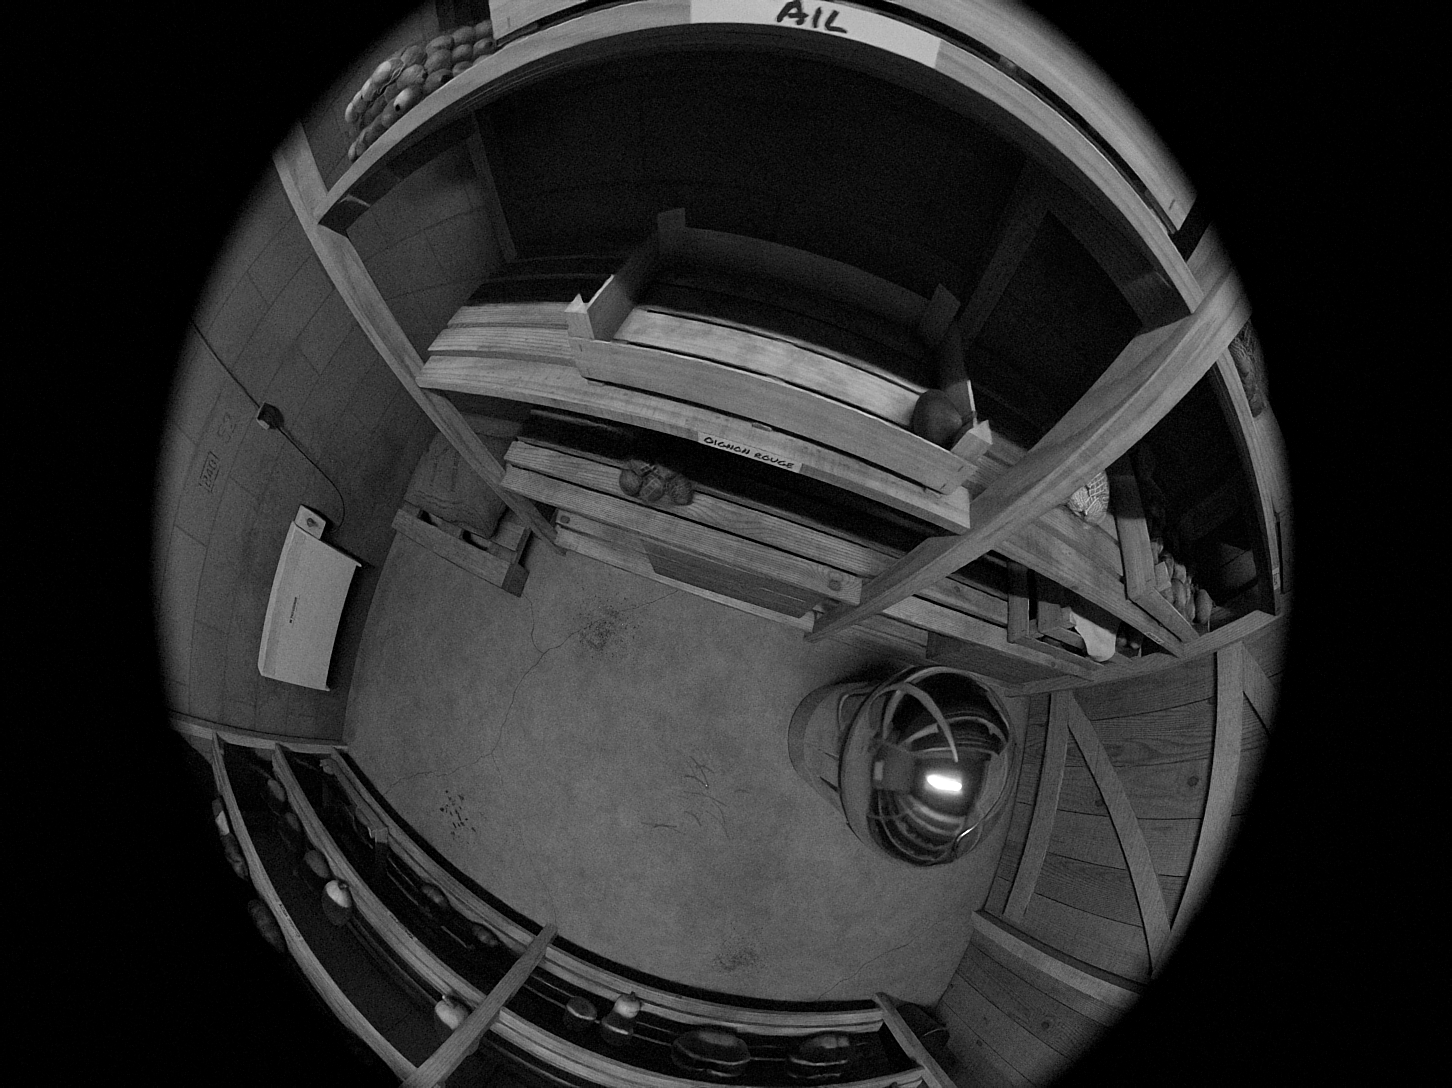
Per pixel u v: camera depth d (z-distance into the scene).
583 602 1.213
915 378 0.434
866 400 0.412
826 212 0.426
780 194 0.422
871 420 0.323
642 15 0.054
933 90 0.109
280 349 0.371
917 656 1.063
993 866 0.873
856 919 0.856
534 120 0.308
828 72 0.211
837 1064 0.424
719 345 0.433
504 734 1.043
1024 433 0.436
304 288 0.369
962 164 0.253
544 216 0.516
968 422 0.332
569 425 0.866
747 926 0.860
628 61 0.226
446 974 0.345
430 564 1.232
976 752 0.396
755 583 0.907
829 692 0.948
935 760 0.417
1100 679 0.633
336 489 0.822
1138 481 0.345
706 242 0.462
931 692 0.497
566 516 1.189
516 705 1.081
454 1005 0.273
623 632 1.185
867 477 0.387
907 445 0.331
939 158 0.264
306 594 0.698
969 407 0.333
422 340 0.933
